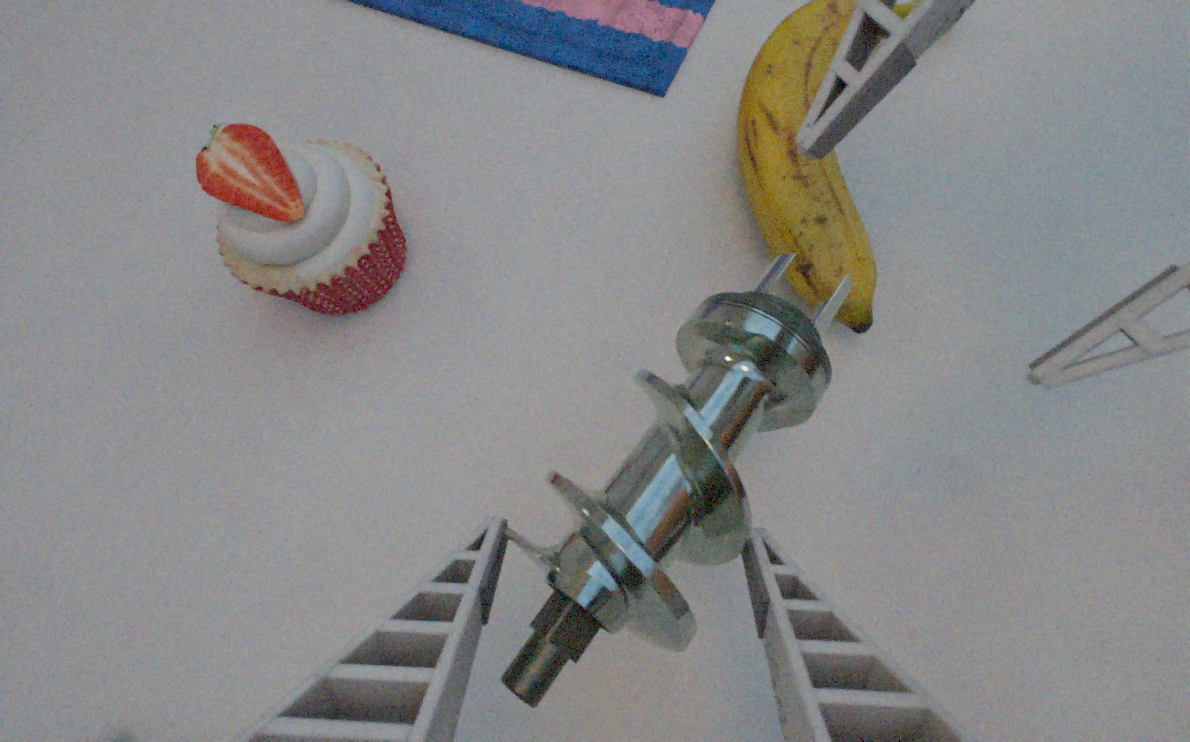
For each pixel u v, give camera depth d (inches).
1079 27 11.12
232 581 9.21
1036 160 10.35
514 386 9.83
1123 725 7.77
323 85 12.09
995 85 10.88
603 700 8.32
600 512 4.91
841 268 8.72
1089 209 10.00
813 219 8.83
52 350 10.70
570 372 9.83
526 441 9.53
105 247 11.29
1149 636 8.06
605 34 11.72
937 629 8.28
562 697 8.37
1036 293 9.63
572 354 9.92
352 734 3.75
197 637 9.00
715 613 8.55
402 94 11.86
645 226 10.54
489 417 9.70
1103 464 8.76
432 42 12.21
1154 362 9.15
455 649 4.40
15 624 9.27
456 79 11.87
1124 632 8.09
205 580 9.25
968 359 9.39
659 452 5.67
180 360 10.44
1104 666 7.99
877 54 4.84
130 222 11.42
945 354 9.44
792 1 11.82
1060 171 10.25
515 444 9.53
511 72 11.82
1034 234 9.94
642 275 10.26
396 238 10.30
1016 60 11.00
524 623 8.71
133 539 9.53
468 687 8.51
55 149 12.12
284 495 9.56
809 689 4.14
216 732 8.58
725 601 8.59
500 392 9.81
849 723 4.12
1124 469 8.72
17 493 9.92
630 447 9.37
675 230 10.47
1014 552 8.50
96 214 11.54
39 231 11.52
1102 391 9.08
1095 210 9.99
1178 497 8.55
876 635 8.31
